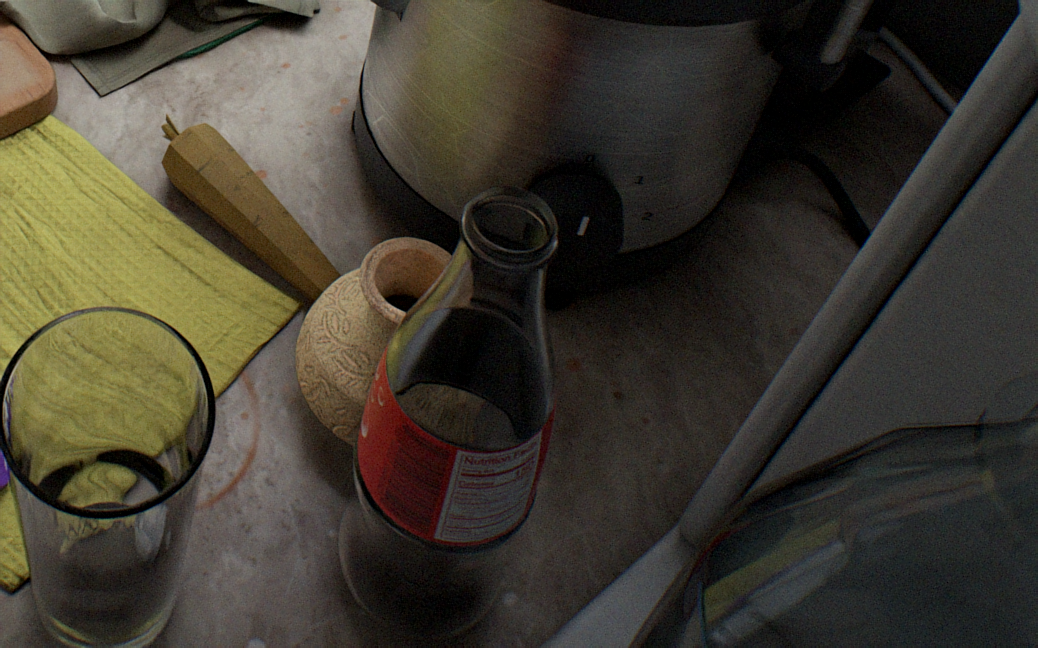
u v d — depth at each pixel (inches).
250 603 17.04
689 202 19.23
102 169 22.85
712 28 16.04
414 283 18.00
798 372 13.56
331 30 25.89
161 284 20.89
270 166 23.04
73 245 21.51
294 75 24.87
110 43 24.87
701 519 16.11
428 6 18.39
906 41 25.54
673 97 17.14
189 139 21.91
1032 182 10.37
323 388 17.93
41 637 16.69
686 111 17.39
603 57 16.72
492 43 17.54
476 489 13.47
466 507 13.72
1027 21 5.56
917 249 11.70
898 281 12.10
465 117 18.73
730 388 19.58
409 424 13.39
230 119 23.95
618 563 17.48
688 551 16.60
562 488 18.31
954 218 11.18
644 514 18.02
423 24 18.67
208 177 21.45
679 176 18.52
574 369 19.82
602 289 20.38
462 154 19.20
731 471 15.21
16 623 16.82
